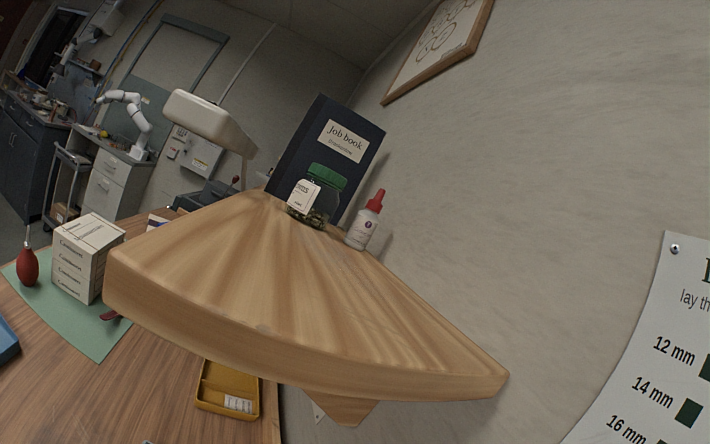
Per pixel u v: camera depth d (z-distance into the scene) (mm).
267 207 274
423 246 254
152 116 1512
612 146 94
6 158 609
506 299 138
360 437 172
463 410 116
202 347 58
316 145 438
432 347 104
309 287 111
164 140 1573
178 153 1645
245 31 1602
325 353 68
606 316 70
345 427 197
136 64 1378
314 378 69
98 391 158
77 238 259
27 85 734
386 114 651
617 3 69
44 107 856
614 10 76
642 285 56
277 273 107
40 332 137
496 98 237
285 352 65
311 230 280
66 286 241
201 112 241
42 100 922
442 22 546
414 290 232
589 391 57
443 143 310
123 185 1266
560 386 74
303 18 1471
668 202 50
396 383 78
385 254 318
